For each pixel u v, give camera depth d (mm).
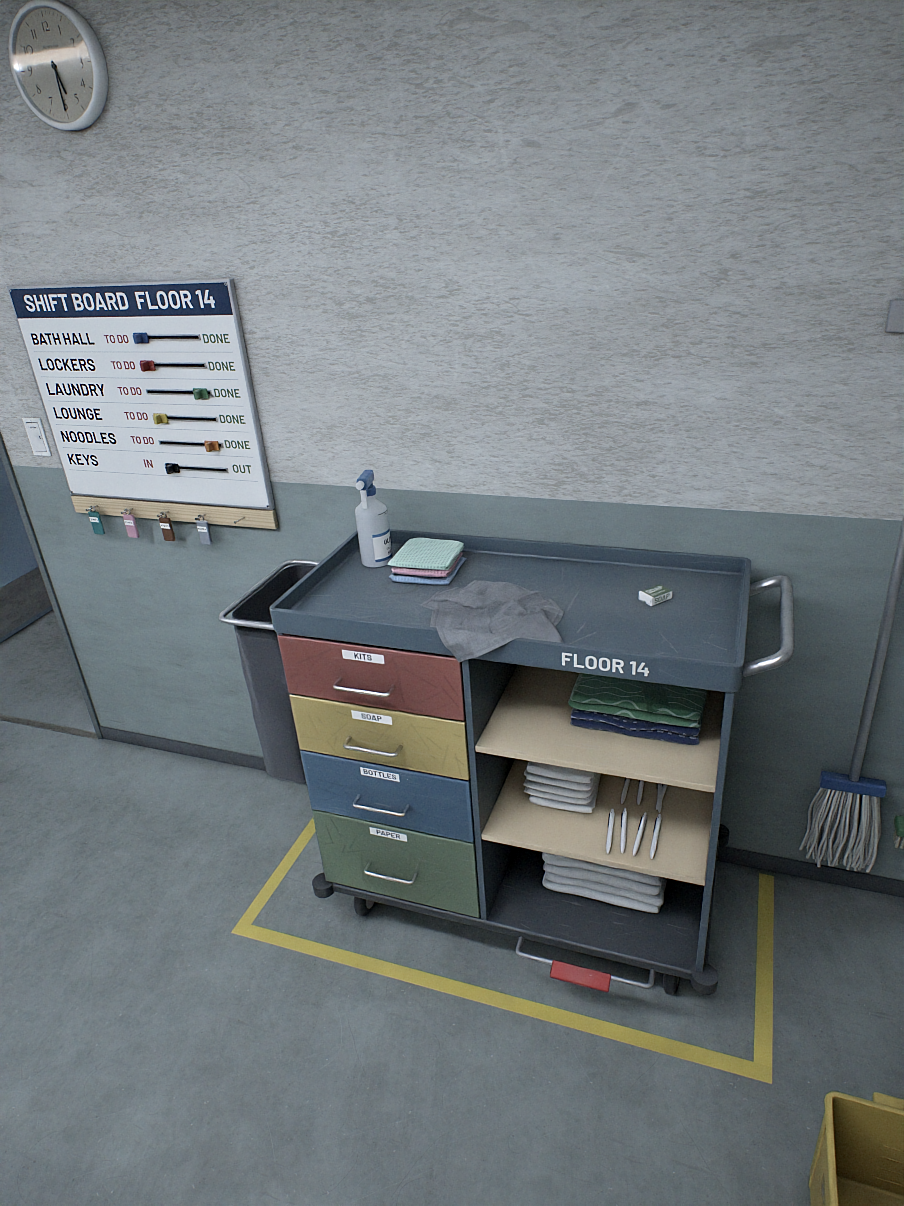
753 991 1964
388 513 2172
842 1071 1779
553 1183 1618
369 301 1913
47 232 2124
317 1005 2006
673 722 1676
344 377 2028
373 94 1699
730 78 1481
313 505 2243
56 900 2367
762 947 2072
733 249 1607
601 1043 1872
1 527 3749
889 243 1516
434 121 1683
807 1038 1851
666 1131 1692
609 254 1688
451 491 2076
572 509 1985
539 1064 1837
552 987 2009
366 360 1986
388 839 1973
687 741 1689
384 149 1742
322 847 2075
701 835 1816
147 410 2259
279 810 2651
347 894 2129
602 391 1826
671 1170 1625
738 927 2131
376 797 1917
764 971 2010
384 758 1846
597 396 1835
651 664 1490
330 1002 2011
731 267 1623
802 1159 1628
